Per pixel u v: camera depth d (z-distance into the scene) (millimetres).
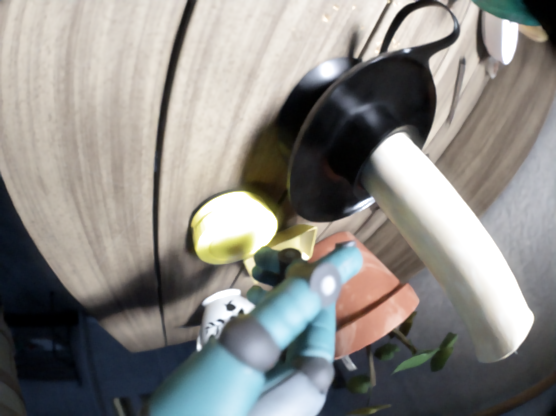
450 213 73
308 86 105
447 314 290
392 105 106
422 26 78
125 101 77
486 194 206
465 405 188
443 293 303
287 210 211
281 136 132
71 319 1607
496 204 203
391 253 387
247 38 76
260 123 122
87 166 91
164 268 204
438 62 110
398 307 215
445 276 75
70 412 950
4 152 51
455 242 69
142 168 111
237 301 301
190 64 78
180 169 125
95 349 1656
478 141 201
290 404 51
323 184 146
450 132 223
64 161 81
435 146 237
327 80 102
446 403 235
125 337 336
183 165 123
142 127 92
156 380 1739
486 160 196
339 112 99
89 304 196
